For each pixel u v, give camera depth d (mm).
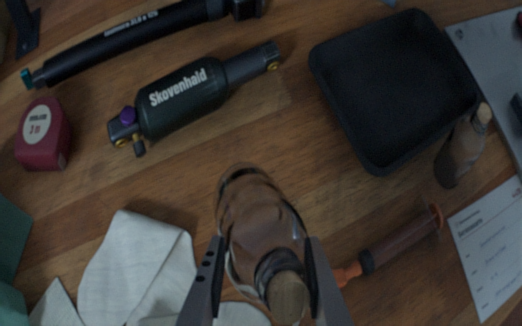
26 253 333
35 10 478
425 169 388
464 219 364
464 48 454
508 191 379
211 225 358
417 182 382
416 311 326
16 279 320
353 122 406
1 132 392
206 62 374
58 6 483
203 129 399
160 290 328
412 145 396
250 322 320
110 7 477
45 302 313
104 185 369
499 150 403
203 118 405
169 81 364
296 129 402
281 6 478
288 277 131
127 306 318
